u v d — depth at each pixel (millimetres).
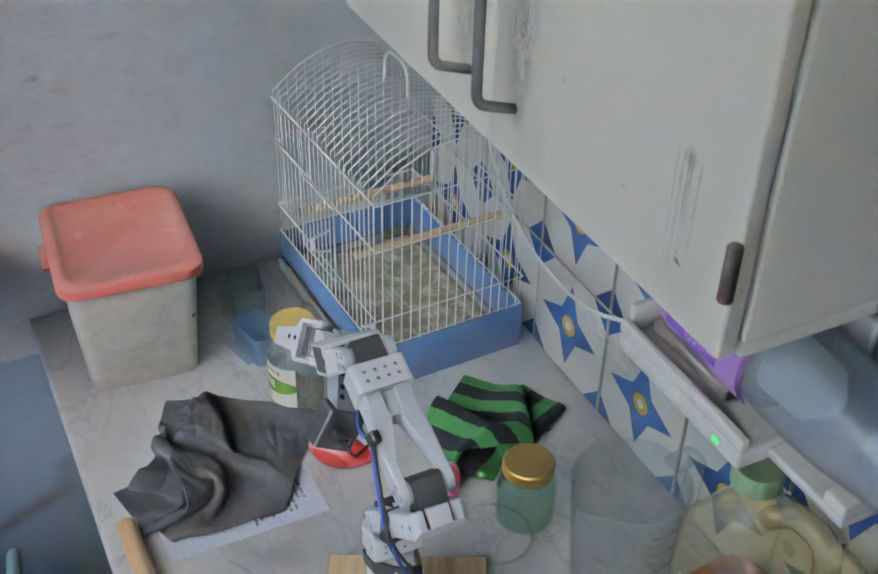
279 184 1571
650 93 708
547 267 1455
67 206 1461
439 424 1383
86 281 1341
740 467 966
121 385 1441
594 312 1314
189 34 1446
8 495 1715
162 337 1418
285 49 1517
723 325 701
